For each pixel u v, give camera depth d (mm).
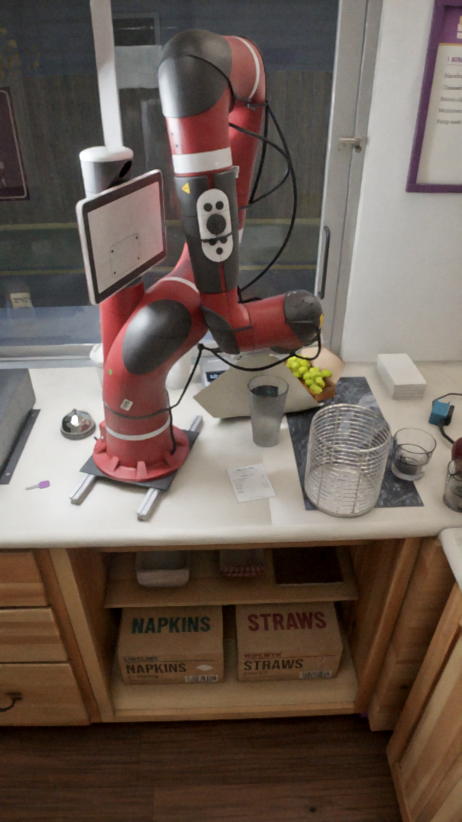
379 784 1479
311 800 1449
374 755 1544
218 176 785
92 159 808
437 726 1090
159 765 1527
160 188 964
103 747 1567
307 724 1622
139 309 948
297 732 1603
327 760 1535
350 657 1654
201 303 920
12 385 1269
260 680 1589
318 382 1376
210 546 1401
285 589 1570
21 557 1070
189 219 824
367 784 1480
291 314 922
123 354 955
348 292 1460
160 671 1542
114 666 1634
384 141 1216
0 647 1255
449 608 1032
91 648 1302
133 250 924
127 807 1436
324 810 1428
